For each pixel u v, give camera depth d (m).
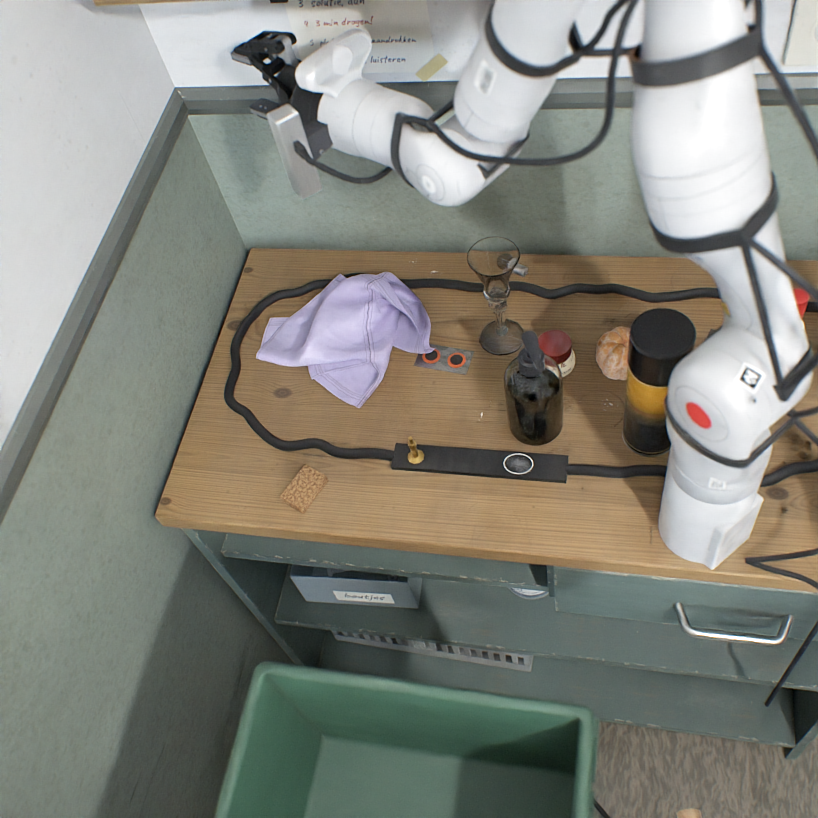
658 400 0.974
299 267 1.345
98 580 1.069
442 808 0.871
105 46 1.012
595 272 1.246
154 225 1.142
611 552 1.018
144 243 1.121
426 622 1.490
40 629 0.965
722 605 1.059
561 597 1.129
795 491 1.022
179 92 1.168
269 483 1.143
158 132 1.126
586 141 1.125
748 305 0.741
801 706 1.549
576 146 1.134
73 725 1.038
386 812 0.878
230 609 1.454
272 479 1.146
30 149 0.898
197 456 1.185
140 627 1.174
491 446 1.120
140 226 1.109
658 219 0.672
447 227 1.299
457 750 0.878
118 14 1.033
